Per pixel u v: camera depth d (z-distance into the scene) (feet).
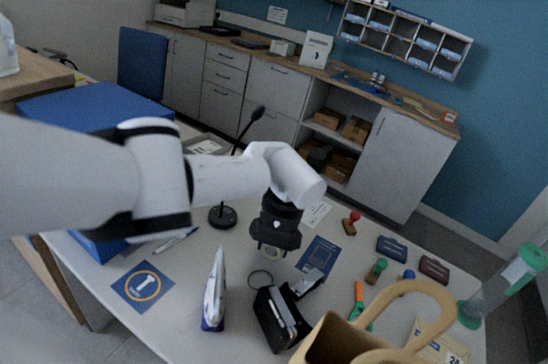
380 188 6.653
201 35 7.034
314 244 2.518
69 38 6.116
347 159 7.718
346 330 1.284
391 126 5.852
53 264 2.459
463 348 1.875
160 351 1.499
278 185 1.590
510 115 5.676
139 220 0.870
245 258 2.215
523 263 1.856
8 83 1.442
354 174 6.839
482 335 2.063
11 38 1.435
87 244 1.773
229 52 6.952
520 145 5.824
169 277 1.909
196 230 2.320
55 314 3.485
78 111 1.528
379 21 6.222
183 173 1.007
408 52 5.683
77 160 0.617
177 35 7.480
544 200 5.990
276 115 7.166
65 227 0.638
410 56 5.994
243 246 2.308
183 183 0.990
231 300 1.892
